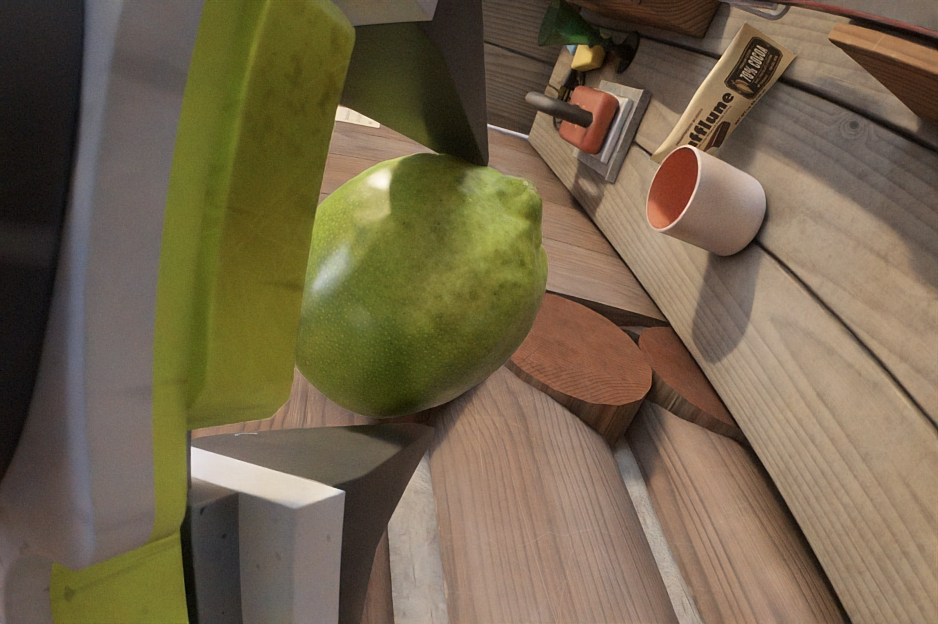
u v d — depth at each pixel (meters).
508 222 0.091
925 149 0.255
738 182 0.364
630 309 0.525
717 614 0.369
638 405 0.432
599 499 0.342
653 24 0.474
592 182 0.668
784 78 0.346
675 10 0.395
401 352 0.096
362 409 0.114
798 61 0.326
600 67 0.634
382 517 0.096
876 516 0.326
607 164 0.619
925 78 0.176
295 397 0.288
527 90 0.852
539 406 0.371
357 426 0.111
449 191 0.084
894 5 0.163
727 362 0.450
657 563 0.389
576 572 0.295
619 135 0.585
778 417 0.401
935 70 0.161
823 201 0.335
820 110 0.320
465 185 0.086
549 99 0.544
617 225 0.610
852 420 0.338
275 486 0.067
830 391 0.353
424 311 0.091
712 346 0.467
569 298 0.493
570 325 0.449
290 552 0.064
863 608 0.337
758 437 0.422
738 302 0.431
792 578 0.375
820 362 0.359
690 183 0.411
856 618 0.342
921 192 0.264
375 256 0.084
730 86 0.353
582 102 0.586
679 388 0.455
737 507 0.408
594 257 0.588
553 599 0.281
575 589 0.287
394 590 0.287
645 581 0.324
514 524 0.307
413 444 0.108
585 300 0.499
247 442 0.082
